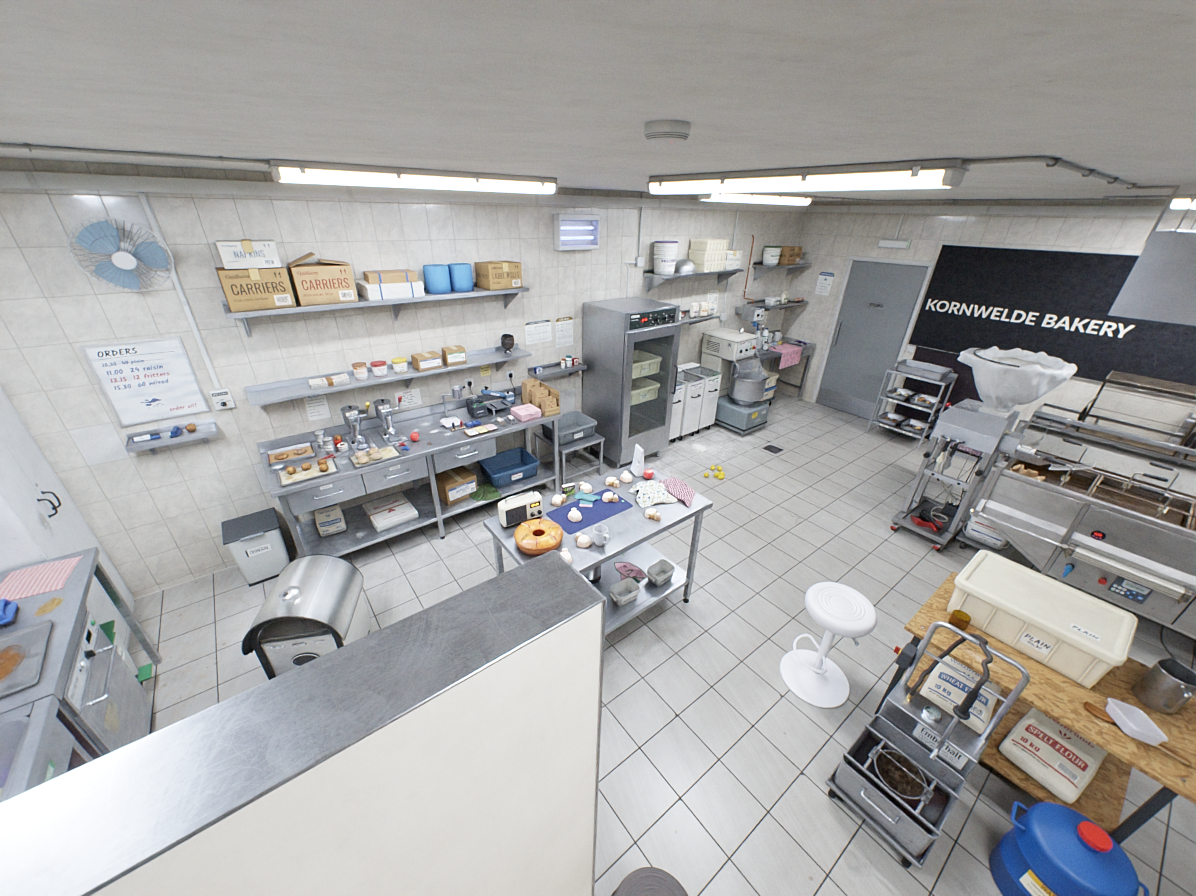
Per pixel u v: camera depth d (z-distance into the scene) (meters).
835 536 4.125
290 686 0.499
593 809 0.889
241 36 0.575
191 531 3.379
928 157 1.589
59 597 2.159
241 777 0.419
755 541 4.039
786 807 2.228
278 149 1.727
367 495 4.098
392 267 3.514
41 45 0.623
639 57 0.624
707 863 2.031
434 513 3.920
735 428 5.927
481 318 4.107
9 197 2.329
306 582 2.563
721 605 3.372
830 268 6.328
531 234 4.089
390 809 0.527
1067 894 1.725
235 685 2.743
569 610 0.601
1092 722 1.893
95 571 2.489
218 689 2.720
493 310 4.147
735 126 1.099
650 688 2.773
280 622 2.575
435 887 0.650
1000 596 2.219
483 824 0.663
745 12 0.479
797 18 0.491
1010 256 4.845
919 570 3.744
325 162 2.188
